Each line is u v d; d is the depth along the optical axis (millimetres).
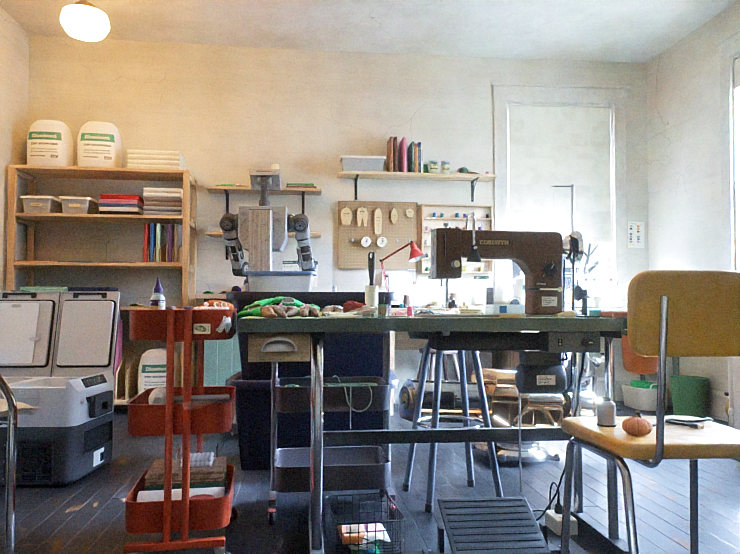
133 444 3725
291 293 3091
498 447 3287
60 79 5074
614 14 4676
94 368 3366
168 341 1966
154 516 1956
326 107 5292
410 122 5363
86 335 3379
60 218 4772
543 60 5507
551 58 5488
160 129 5141
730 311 1534
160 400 2065
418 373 4999
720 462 3341
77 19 3867
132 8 4591
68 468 2869
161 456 3426
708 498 2721
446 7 4547
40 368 3373
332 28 4888
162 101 5151
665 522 2416
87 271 5041
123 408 5002
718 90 4666
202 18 4735
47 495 2751
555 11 4619
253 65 5240
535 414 3352
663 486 2889
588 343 1956
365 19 4735
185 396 1968
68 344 3372
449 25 4836
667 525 2384
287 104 5258
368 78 5338
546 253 2110
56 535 2278
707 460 3380
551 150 5487
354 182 5293
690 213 4969
